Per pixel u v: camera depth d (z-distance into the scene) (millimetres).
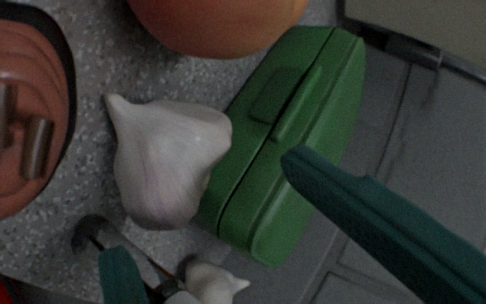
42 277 118
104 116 128
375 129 398
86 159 128
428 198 326
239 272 331
